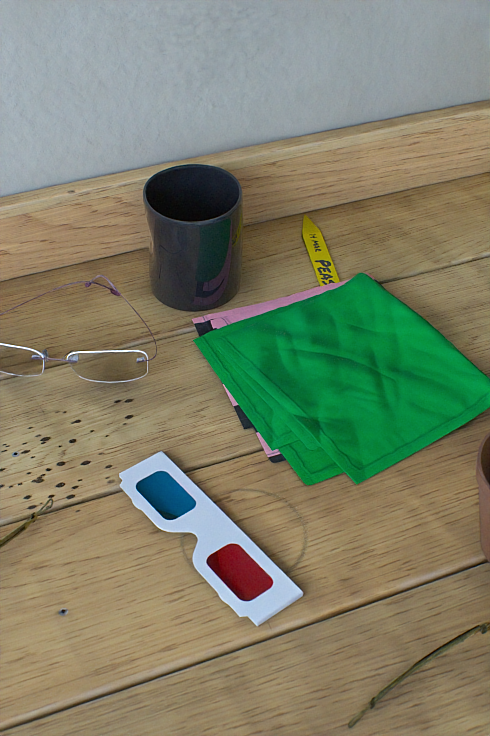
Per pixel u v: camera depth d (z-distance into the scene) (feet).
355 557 1.800
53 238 2.455
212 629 1.685
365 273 2.443
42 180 2.423
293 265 2.519
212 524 1.844
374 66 2.581
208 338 2.268
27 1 2.136
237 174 2.545
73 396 2.146
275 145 2.569
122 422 2.081
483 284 2.447
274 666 1.628
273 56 2.451
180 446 2.025
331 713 1.560
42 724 1.550
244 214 2.633
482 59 2.698
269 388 2.117
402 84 2.650
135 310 2.381
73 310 2.384
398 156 2.708
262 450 2.018
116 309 2.385
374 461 1.976
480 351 2.247
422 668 1.621
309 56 2.489
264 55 2.439
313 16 2.423
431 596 1.731
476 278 2.467
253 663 1.633
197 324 2.324
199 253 2.246
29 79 2.249
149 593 1.744
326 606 1.719
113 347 2.277
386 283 2.456
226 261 2.299
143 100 2.392
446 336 2.291
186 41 2.338
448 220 2.676
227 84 2.451
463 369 2.140
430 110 2.740
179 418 2.089
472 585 1.748
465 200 2.756
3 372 2.207
